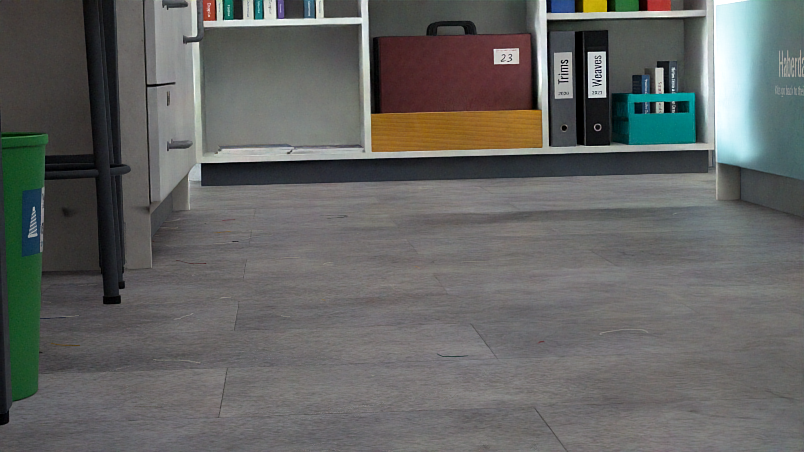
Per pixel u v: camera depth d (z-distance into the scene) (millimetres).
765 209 4162
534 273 2994
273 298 2744
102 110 2714
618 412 1785
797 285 2752
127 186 3196
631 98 5536
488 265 3130
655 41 5827
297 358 2167
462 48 5532
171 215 4395
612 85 5829
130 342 2328
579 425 1725
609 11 5609
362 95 5556
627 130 5570
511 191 4953
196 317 2551
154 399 1916
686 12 5512
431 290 2797
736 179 4474
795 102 3772
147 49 3183
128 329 2446
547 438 1669
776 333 2275
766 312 2466
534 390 1917
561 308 2556
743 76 4191
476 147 5493
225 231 3919
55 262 3198
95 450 1662
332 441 1678
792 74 3787
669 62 5581
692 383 1936
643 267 3044
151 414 1832
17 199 1898
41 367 2144
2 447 1684
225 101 5755
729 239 3485
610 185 5103
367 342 2281
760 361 2066
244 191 5212
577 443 1644
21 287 1915
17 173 1894
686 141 5557
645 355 2128
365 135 5469
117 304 2715
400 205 4542
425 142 5482
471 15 5783
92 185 3192
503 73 5546
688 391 1889
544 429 1711
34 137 1912
